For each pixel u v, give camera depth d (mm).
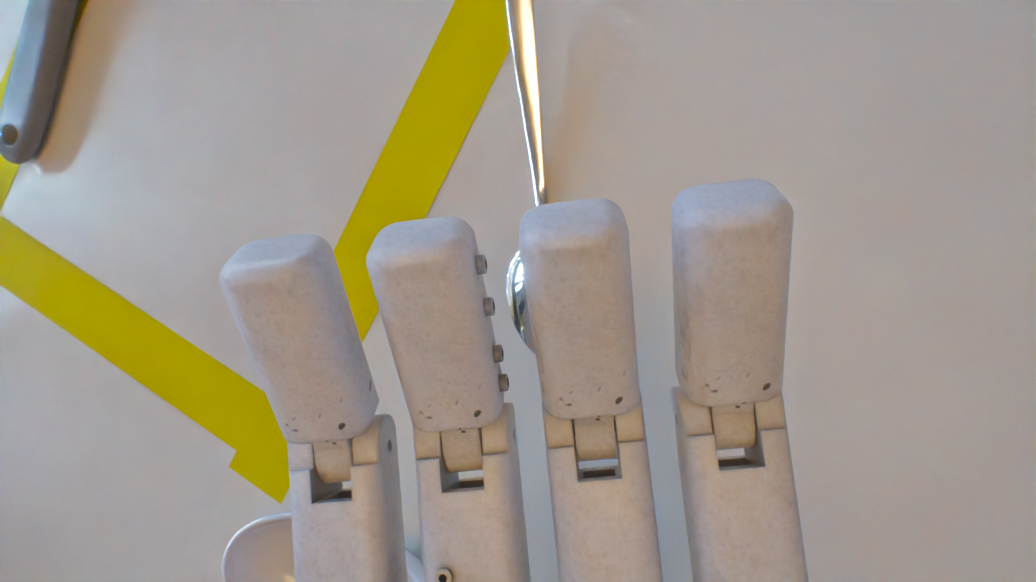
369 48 251
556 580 236
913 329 206
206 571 272
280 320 87
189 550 274
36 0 276
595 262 81
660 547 226
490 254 240
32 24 277
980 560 202
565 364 89
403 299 85
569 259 81
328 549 98
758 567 92
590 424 97
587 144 231
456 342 88
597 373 90
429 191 246
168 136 275
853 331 210
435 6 244
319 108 257
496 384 95
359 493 99
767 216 78
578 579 94
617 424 97
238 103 266
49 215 291
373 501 99
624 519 94
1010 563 200
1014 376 199
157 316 277
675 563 225
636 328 227
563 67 233
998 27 199
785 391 216
